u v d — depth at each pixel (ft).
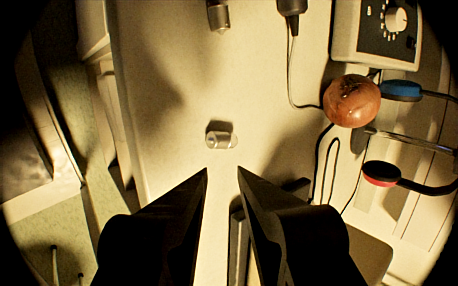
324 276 0.166
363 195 1.916
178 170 0.559
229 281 0.827
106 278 0.167
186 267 0.283
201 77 0.526
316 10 0.759
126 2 0.369
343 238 0.185
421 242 1.431
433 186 1.314
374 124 1.700
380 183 1.349
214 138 0.553
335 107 0.840
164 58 0.452
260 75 0.660
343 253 0.185
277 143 0.825
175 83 0.486
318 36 0.812
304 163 1.025
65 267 3.047
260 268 0.285
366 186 1.875
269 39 0.641
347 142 1.361
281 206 0.256
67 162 2.366
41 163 1.928
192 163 0.582
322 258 0.183
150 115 0.469
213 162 0.632
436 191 1.149
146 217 0.205
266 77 0.680
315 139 1.032
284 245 0.186
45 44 2.207
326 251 0.183
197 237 0.326
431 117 1.381
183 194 0.300
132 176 2.274
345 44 0.801
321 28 0.812
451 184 1.087
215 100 0.574
